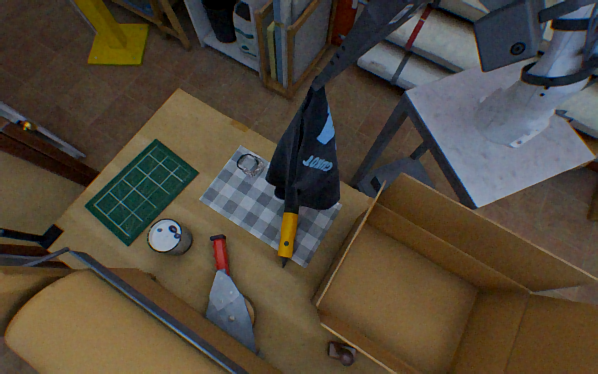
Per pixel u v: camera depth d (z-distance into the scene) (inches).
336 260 26.23
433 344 26.23
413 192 20.34
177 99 34.61
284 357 25.90
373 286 27.78
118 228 29.30
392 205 22.97
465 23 53.84
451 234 21.73
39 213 37.89
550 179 68.72
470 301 27.48
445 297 27.56
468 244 21.54
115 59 77.53
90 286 15.88
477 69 35.23
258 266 28.44
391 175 57.74
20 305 14.78
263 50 64.31
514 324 21.62
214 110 34.19
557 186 68.16
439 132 32.26
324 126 14.40
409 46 58.00
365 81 77.14
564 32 21.86
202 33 76.68
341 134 71.76
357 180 60.45
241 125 33.57
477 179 30.48
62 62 77.51
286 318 26.95
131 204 30.15
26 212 35.98
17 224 35.80
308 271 28.36
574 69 23.42
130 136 70.59
